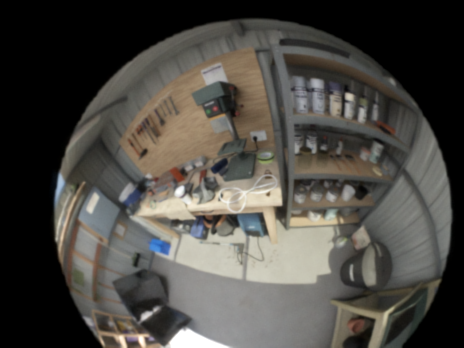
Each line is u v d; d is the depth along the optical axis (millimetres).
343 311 552
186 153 910
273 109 595
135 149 689
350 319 465
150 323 550
